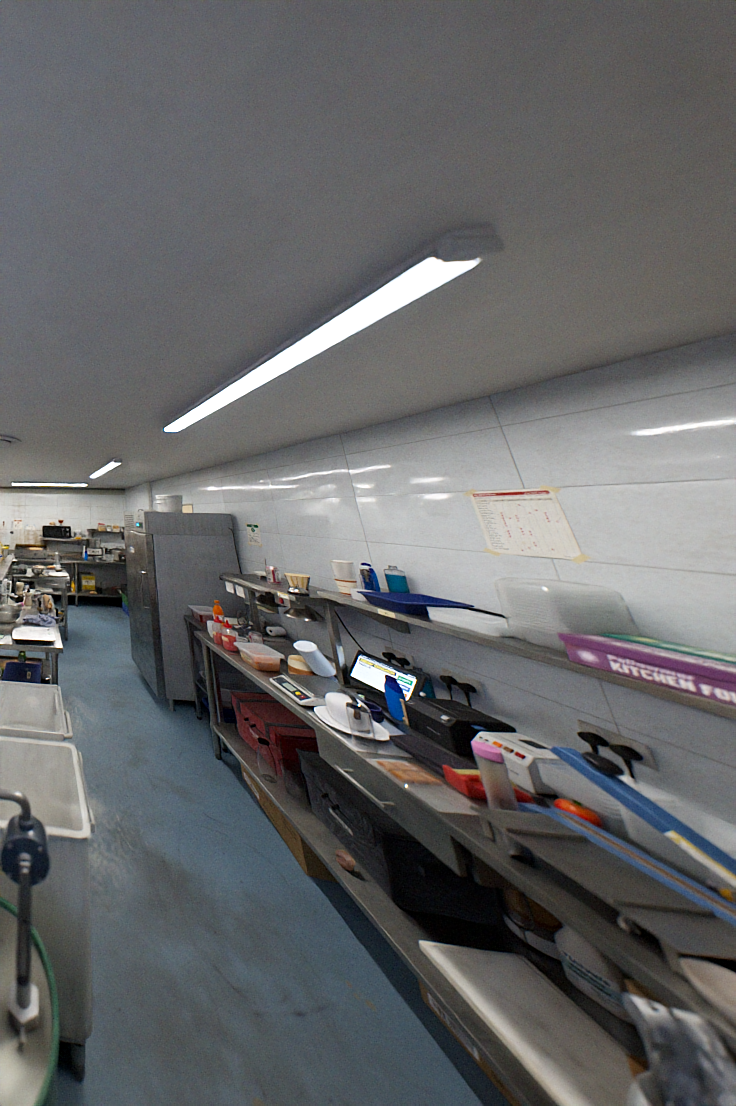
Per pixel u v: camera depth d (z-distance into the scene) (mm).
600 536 956
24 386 1209
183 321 780
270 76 343
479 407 1220
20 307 741
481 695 1198
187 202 483
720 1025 505
